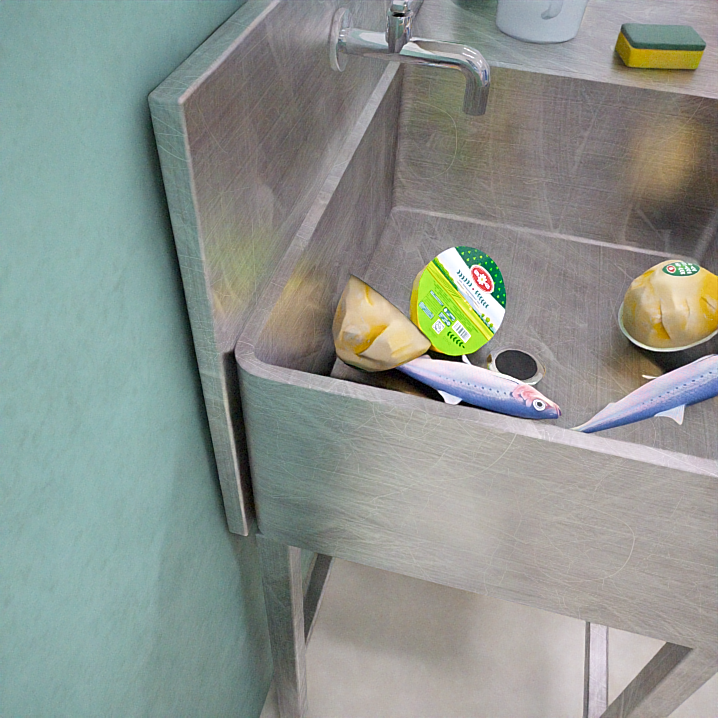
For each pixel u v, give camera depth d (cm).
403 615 122.3
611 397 80.9
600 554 54.6
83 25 31.2
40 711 40.4
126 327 40.9
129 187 38.0
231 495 62.5
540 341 86.9
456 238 101.2
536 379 82.2
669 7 104.9
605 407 74.3
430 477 53.0
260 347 53.5
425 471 52.7
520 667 116.9
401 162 100.4
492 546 57.7
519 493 51.7
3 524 33.1
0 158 27.8
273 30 46.2
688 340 82.9
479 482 52.0
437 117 94.6
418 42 59.6
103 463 41.6
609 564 55.3
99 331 38.0
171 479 52.8
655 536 51.2
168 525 54.1
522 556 57.6
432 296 79.9
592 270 97.3
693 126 87.1
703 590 54.5
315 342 72.5
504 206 101.5
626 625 61.2
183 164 38.3
